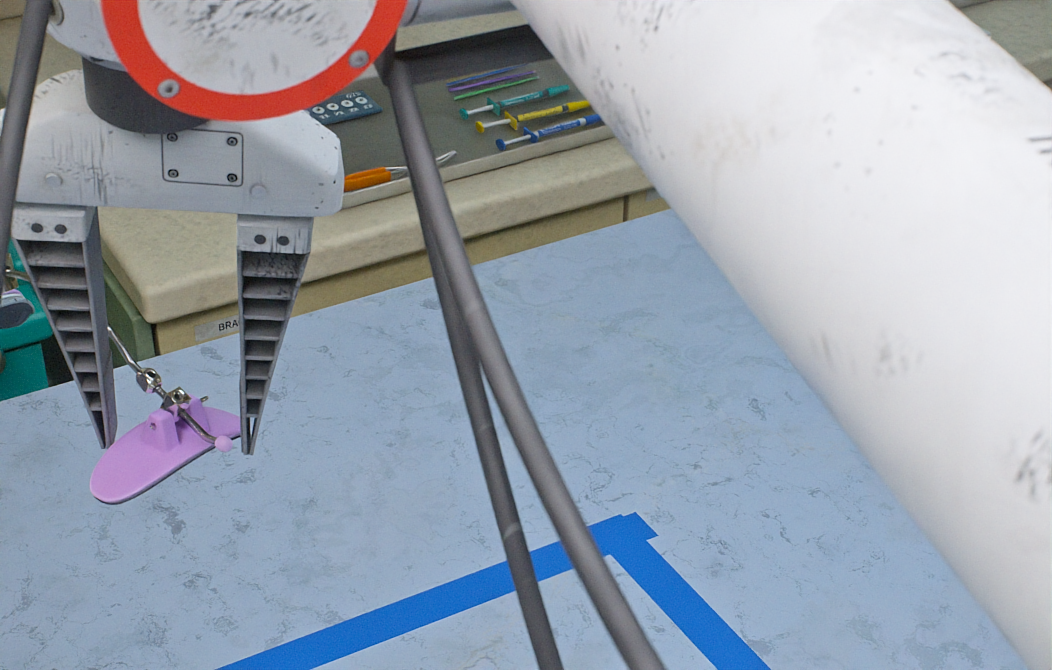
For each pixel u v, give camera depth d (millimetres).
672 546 1166
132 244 1510
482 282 1436
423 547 1162
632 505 1201
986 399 293
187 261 1488
